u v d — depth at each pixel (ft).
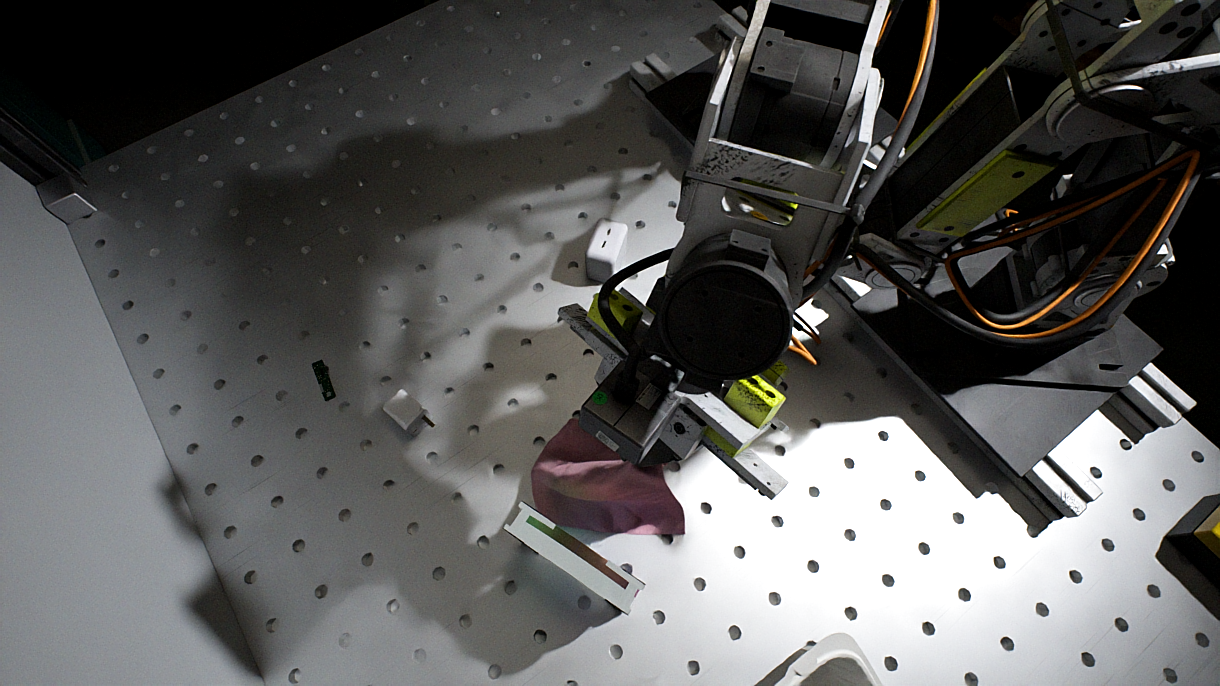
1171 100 1.044
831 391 2.199
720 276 0.897
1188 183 1.126
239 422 2.198
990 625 1.895
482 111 2.722
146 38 6.239
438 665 1.854
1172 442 2.123
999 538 1.997
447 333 2.292
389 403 2.072
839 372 2.228
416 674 1.845
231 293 2.406
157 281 2.383
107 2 6.449
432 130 2.680
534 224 2.485
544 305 2.338
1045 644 1.874
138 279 2.387
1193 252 5.210
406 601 1.925
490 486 2.067
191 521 2.004
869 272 1.615
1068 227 1.636
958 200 1.337
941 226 1.427
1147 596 1.927
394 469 2.090
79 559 1.452
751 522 2.019
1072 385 2.028
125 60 6.118
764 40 0.973
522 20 2.949
